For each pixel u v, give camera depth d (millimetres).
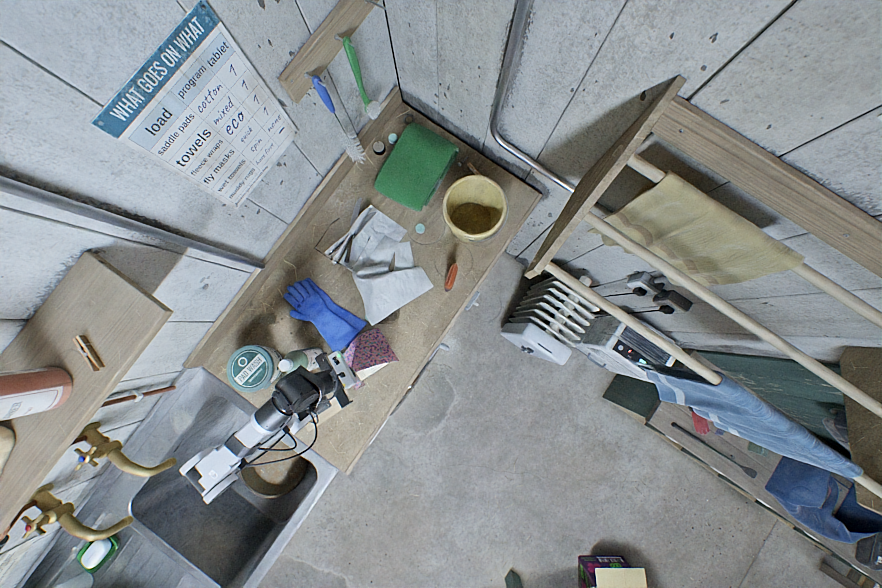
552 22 605
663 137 647
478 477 1892
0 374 469
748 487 1434
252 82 641
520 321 1679
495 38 711
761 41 452
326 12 697
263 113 705
